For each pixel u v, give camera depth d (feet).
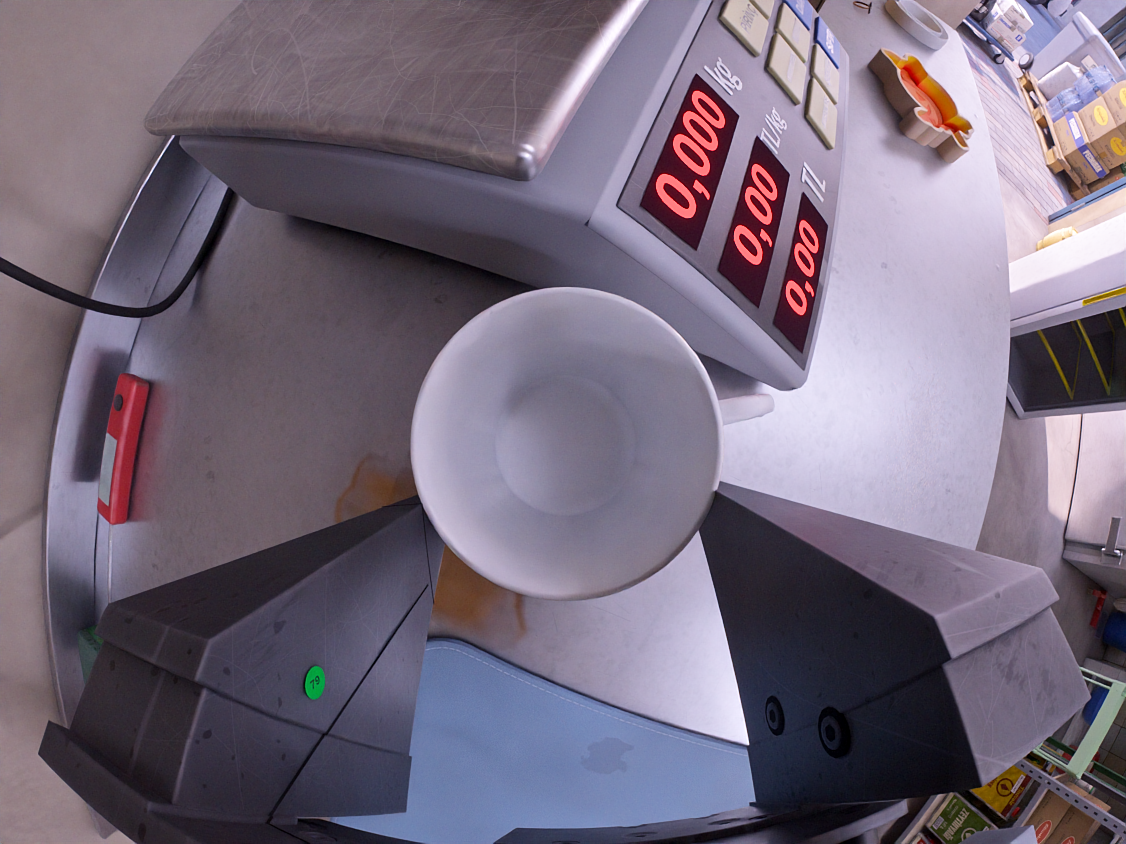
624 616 0.614
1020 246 3.612
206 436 0.624
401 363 0.633
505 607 0.614
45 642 0.426
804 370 0.526
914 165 0.667
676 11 0.363
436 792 0.576
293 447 0.625
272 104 0.276
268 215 0.648
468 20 0.281
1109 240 1.498
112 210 0.461
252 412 0.627
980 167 0.676
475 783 0.579
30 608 0.395
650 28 0.359
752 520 0.254
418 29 0.281
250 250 0.644
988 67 3.914
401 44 0.280
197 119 0.282
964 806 2.389
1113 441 2.721
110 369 0.582
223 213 0.637
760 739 0.207
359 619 0.206
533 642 0.611
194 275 0.629
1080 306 1.845
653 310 0.500
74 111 0.258
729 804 0.576
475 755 0.583
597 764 0.583
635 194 0.358
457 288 0.639
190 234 0.647
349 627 0.194
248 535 0.616
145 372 0.630
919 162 0.669
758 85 0.427
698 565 0.619
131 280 0.565
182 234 0.647
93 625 0.586
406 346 0.634
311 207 0.526
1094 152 2.555
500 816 0.574
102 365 0.555
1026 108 3.881
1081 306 1.831
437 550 0.358
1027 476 3.425
